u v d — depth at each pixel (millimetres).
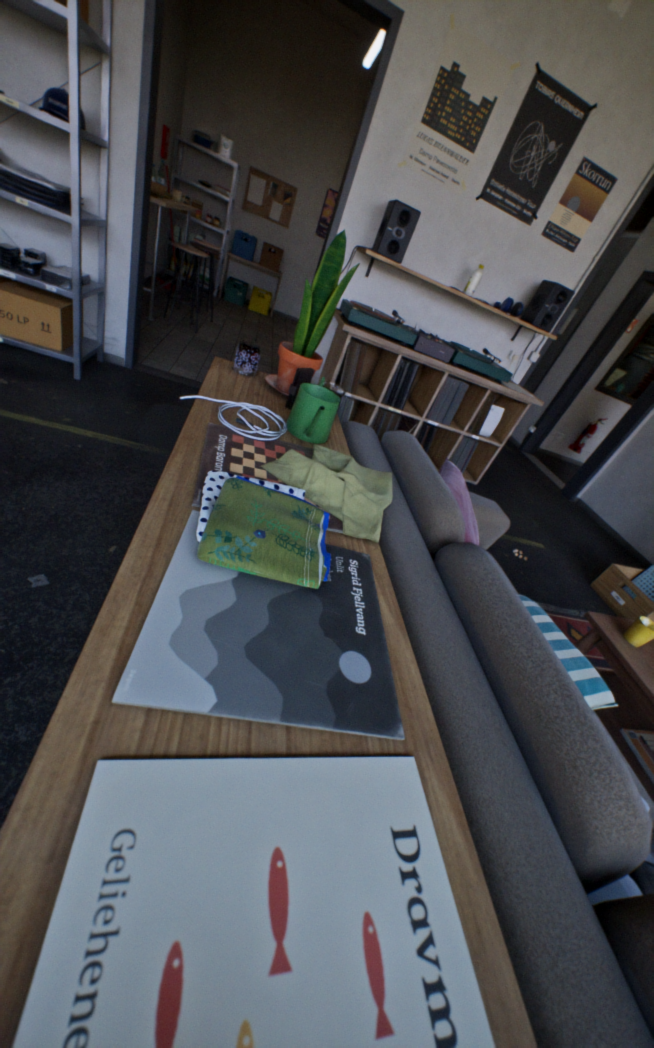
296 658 474
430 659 594
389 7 1912
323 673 471
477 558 765
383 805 379
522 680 562
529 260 2664
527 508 3435
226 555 537
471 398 2838
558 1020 326
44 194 1925
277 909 296
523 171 2364
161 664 411
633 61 2121
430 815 392
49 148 2095
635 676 1334
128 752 345
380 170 2293
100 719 357
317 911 303
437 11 1941
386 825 367
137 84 1987
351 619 557
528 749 526
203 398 978
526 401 2754
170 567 516
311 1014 263
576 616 2292
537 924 371
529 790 478
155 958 258
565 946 364
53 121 1744
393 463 1129
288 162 5313
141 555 521
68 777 318
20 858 275
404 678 514
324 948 289
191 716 386
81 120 1889
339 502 789
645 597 2352
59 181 2178
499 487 3609
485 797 452
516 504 3416
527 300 2822
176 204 3636
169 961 259
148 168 2232
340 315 2512
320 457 930
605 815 443
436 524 882
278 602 534
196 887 290
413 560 780
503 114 2199
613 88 2179
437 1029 277
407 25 1959
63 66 1925
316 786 372
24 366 2324
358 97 5000
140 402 2473
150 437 2191
